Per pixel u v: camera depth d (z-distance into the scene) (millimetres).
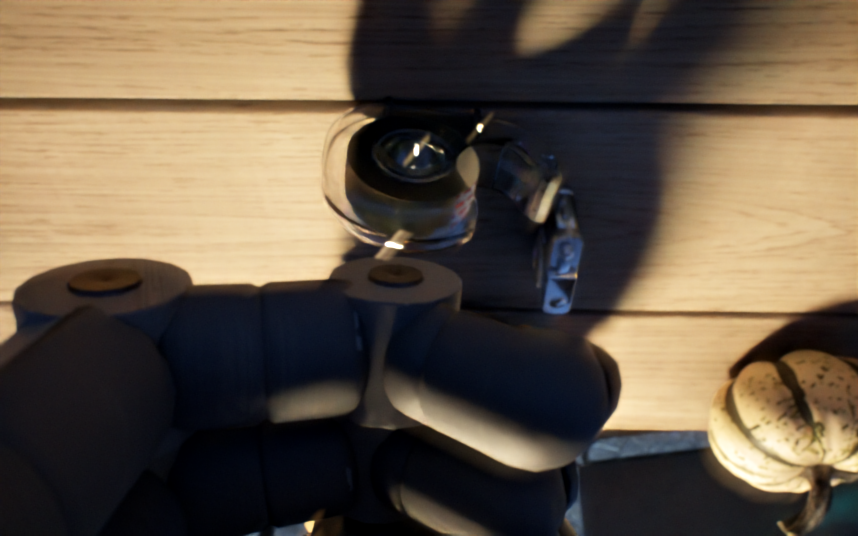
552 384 60
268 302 67
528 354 61
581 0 260
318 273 384
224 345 64
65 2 266
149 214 352
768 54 275
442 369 64
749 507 1267
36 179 336
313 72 286
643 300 395
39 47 281
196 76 289
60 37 277
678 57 277
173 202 345
